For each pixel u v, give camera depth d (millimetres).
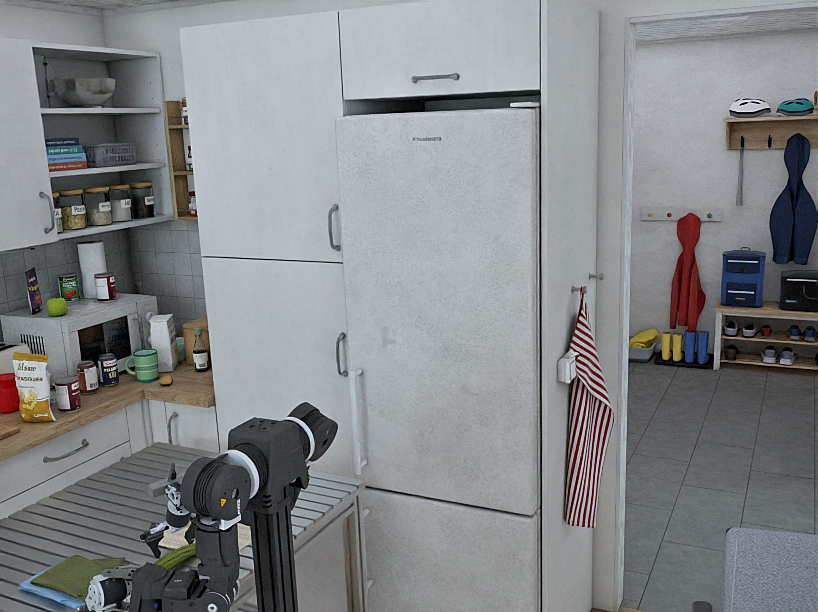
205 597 1507
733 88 5712
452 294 2322
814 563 1858
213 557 1499
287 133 2530
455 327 2341
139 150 3535
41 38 3227
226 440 2923
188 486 1470
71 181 3376
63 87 3138
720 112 5782
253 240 2677
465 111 2196
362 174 2364
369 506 2617
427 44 2267
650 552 3453
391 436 2520
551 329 2330
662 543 3519
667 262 6170
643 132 6041
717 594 3132
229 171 2658
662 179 6054
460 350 2350
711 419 4916
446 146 2232
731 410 5051
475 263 2270
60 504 2364
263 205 2629
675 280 6031
